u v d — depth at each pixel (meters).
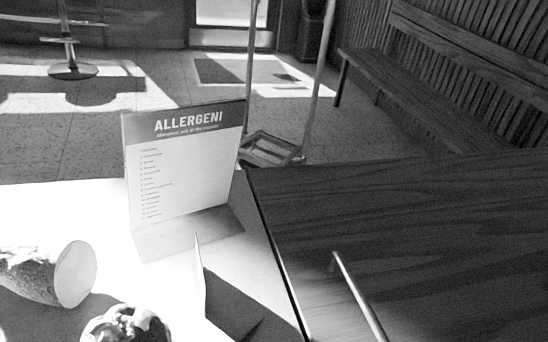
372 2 3.339
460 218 0.665
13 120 2.473
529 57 1.959
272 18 4.034
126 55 3.595
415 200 0.692
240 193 0.647
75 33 3.555
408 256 0.576
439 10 2.585
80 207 0.576
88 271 0.459
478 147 1.947
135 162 0.457
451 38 2.421
